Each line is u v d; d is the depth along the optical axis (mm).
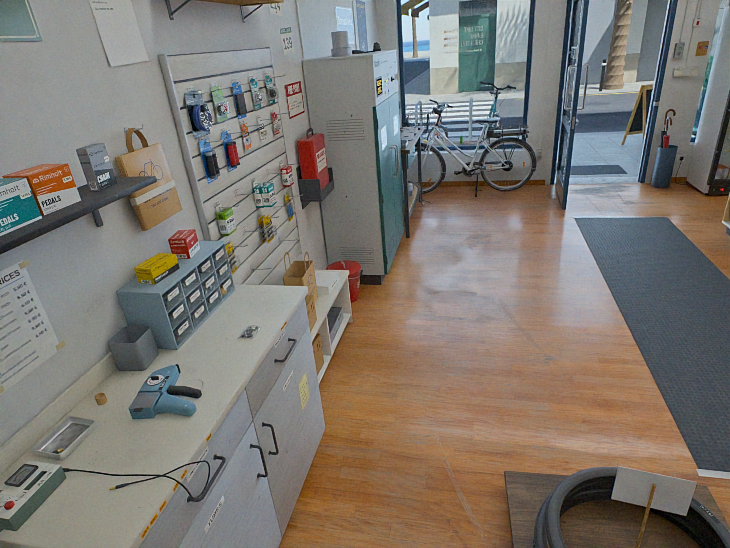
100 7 1532
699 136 5331
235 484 1490
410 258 4351
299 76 3237
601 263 3949
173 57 1858
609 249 4177
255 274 2595
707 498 1864
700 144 5302
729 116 4782
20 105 1275
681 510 1460
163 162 1788
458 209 5456
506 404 2559
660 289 3499
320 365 2826
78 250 1472
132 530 1046
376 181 3517
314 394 2214
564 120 5315
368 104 3280
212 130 2142
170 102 1885
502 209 5337
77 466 1226
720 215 4677
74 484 1174
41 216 1183
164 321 1628
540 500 1915
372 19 5359
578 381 2678
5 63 1232
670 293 3437
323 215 3737
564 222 4839
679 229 4453
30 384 1324
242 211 2434
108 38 1568
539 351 2953
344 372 2920
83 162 1357
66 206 1267
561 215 5023
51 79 1365
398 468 2235
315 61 3225
